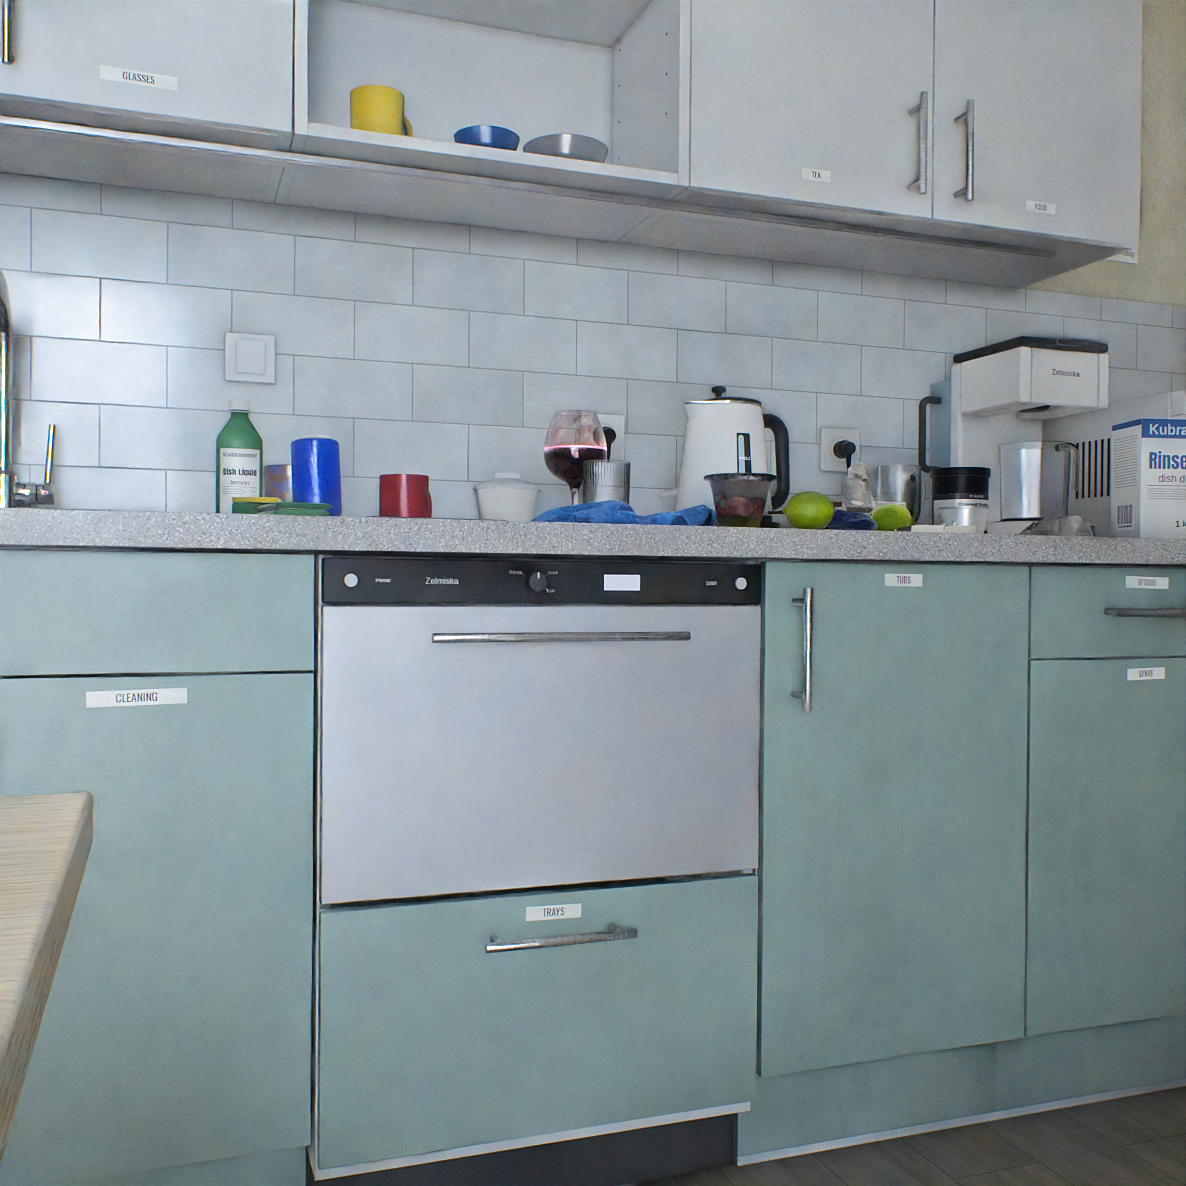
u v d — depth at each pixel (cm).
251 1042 138.3
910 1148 172.8
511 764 148.2
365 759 142.0
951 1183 162.8
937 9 199.0
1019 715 175.4
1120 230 212.8
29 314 181.6
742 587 158.6
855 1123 173.9
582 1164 159.6
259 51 161.6
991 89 202.9
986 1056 181.8
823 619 163.9
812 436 228.5
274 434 194.1
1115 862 181.8
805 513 162.8
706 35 184.5
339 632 140.8
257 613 138.1
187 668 135.5
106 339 185.3
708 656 157.4
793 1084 170.3
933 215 199.2
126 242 186.2
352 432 198.5
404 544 139.9
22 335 181.3
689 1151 165.0
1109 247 214.9
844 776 165.3
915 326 236.3
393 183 183.5
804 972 163.4
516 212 197.4
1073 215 209.1
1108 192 211.8
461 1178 153.9
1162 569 184.5
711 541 153.5
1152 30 257.1
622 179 180.8
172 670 134.9
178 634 135.1
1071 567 178.5
